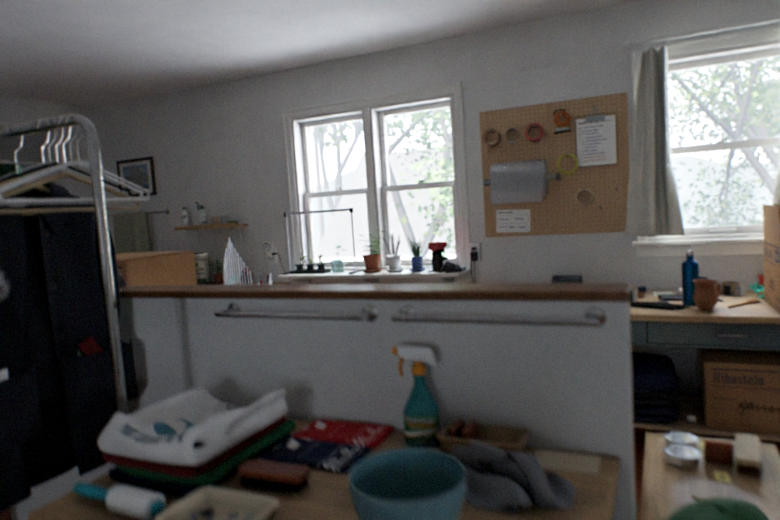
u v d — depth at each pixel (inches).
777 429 100.17
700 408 114.74
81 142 195.99
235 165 176.79
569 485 40.05
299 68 163.61
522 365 49.97
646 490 50.47
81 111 196.24
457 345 52.32
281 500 43.07
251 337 62.31
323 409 59.31
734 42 118.75
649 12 125.14
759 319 96.84
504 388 50.87
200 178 183.18
